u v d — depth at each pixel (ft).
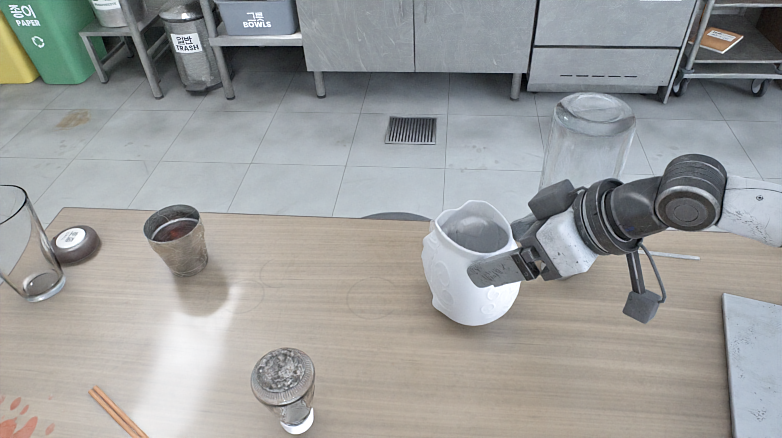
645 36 7.170
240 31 7.799
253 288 2.348
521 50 7.448
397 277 2.358
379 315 2.210
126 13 7.720
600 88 8.031
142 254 2.534
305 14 7.417
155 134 7.913
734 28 8.138
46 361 2.112
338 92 8.575
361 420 1.877
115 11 8.414
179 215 2.431
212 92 8.770
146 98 8.730
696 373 1.949
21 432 1.891
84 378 2.048
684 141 7.199
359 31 7.506
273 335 2.160
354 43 7.635
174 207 2.397
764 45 7.688
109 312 2.283
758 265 2.313
